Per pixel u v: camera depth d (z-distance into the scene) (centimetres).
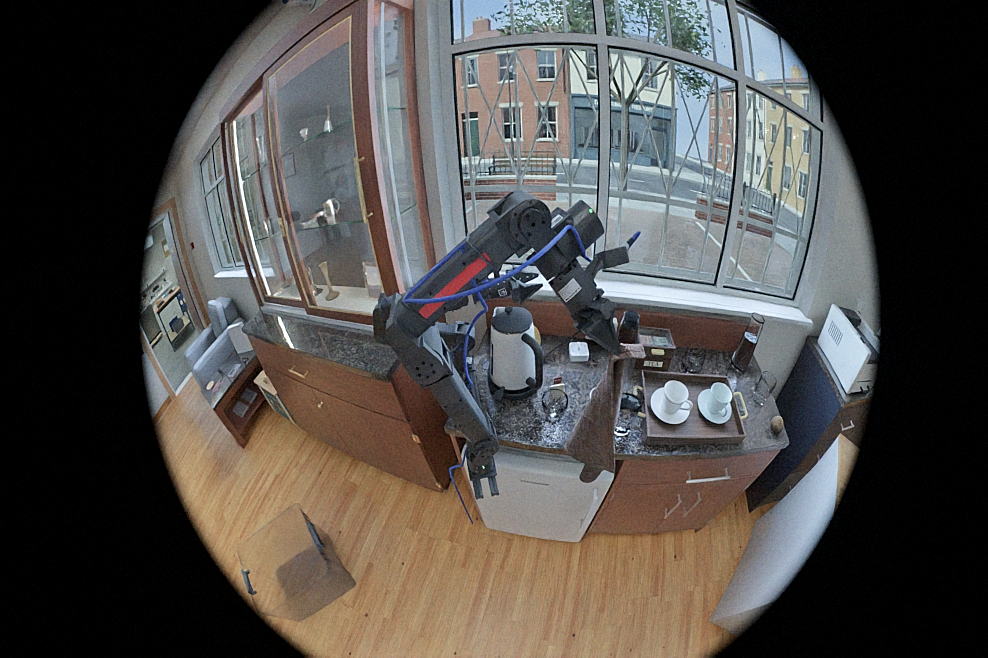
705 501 79.6
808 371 75.3
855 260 51.2
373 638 63.4
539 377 77.9
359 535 110.3
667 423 72.9
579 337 108.2
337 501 124.3
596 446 50.8
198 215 142.3
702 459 66.1
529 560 106.1
